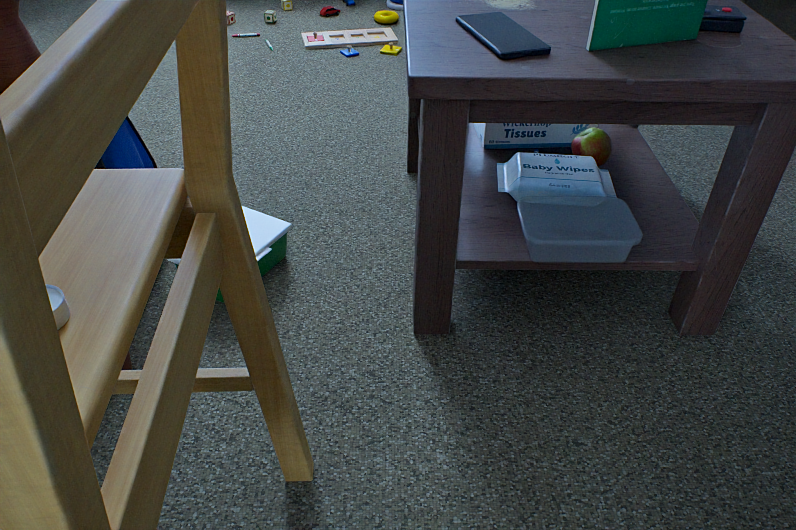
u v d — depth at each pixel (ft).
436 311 3.455
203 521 2.690
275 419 2.577
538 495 2.810
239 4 7.965
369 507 2.752
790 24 7.732
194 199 1.941
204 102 1.757
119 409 3.132
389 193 4.676
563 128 4.205
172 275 3.920
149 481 1.342
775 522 2.730
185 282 1.713
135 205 1.844
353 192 4.678
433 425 3.089
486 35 2.891
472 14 3.113
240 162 4.983
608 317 3.696
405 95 5.984
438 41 2.904
